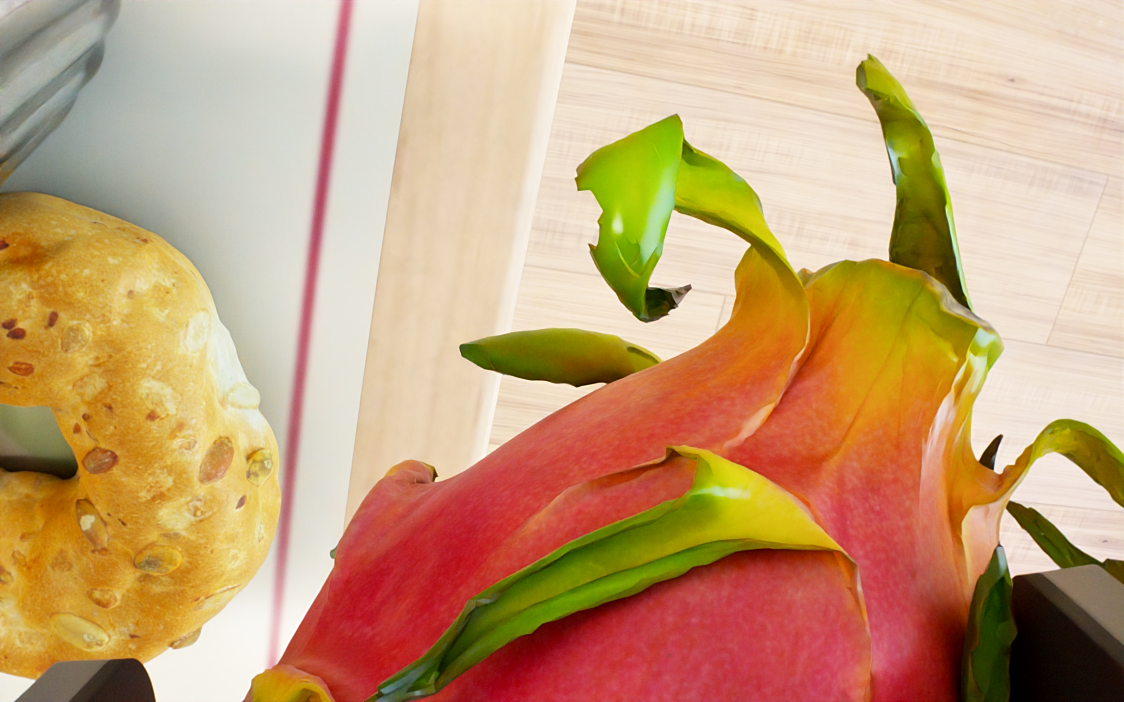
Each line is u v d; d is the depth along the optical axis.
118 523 0.180
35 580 0.187
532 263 1.040
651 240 0.094
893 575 0.086
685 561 0.079
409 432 0.210
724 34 0.963
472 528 0.092
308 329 0.198
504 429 1.114
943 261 0.111
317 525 0.216
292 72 0.178
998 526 0.099
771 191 1.032
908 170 0.103
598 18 0.946
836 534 0.087
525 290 1.051
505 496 0.093
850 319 0.099
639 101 0.982
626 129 0.992
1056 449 0.102
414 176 0.188
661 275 1.058
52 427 0.201
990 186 1.050
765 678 0.077
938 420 0.095
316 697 0.081
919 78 0.996
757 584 0.081
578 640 0.080
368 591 0.096
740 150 1.011
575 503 0.087
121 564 0.185
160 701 0.232
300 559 0.219
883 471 0.093
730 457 0.091
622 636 0.079
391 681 0.074
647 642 0.079
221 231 0.188
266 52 0.176
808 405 0.097
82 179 0.182
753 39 0.967
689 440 0.092
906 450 0.094
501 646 0.077
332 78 0.179
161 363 0.170
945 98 1.007
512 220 0.193
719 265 1.059
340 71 0.179
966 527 0.095
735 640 0.078
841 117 1.006
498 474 0.097
